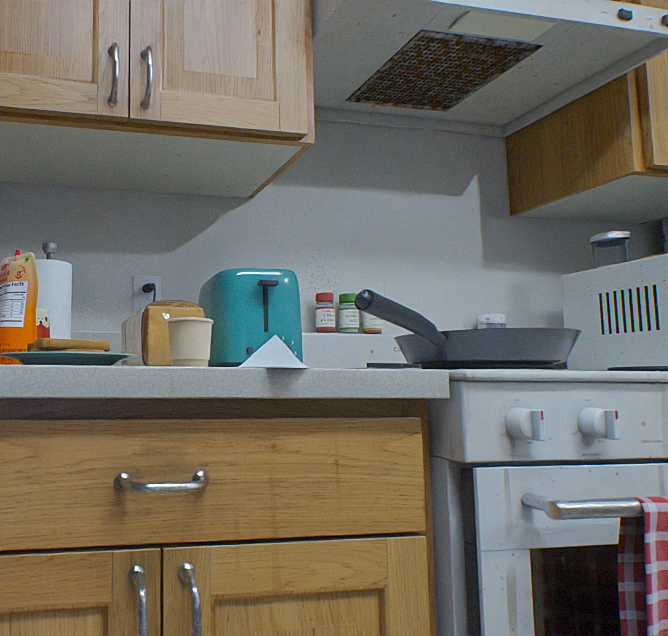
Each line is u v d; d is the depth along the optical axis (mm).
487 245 1436
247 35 997
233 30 993
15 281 848
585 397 684
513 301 1435
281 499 641
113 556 602
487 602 623
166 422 625
